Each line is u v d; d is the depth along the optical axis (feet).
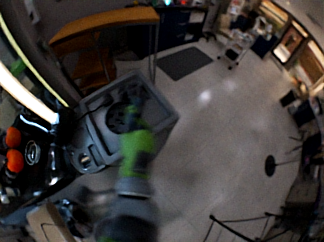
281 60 9.544
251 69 7.026
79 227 2.413
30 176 0.894
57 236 1.105
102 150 1.240
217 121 4.782
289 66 8.631
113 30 4.614
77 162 1.169
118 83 1.671
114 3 3.423
